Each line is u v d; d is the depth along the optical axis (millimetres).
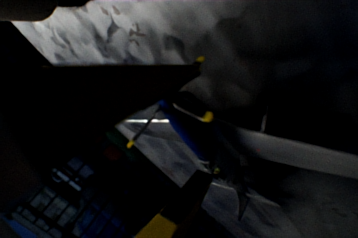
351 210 118
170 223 86
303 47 69
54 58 191
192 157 187
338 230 145
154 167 2099
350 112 75
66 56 173
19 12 92
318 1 55
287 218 177
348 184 104
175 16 88
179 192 98
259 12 68
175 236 83
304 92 81
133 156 1202
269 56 79
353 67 63
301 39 67
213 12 78
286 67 78
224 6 73
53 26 148
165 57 111
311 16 60
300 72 76
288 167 123
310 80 76
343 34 58
